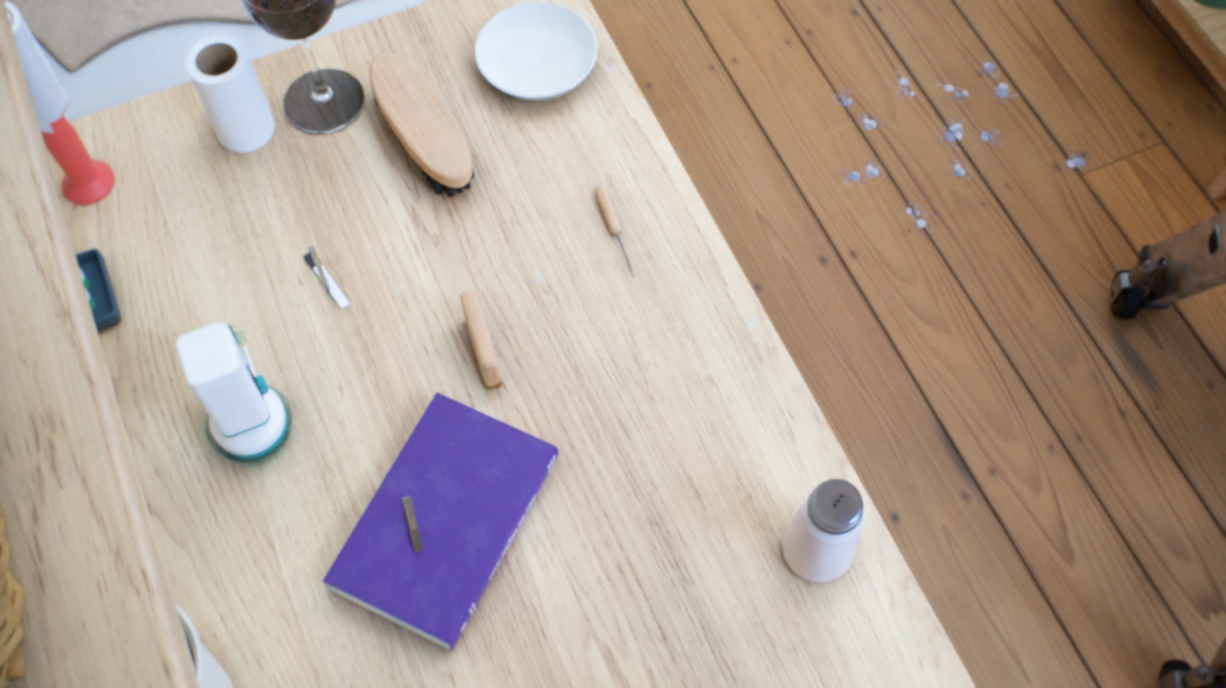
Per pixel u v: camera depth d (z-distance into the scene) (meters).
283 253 1.146
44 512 0.465
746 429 1.068
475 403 1.079
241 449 1.030
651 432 1.066
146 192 1.176
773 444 1.061
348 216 1.164
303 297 1.125
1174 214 2.067
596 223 1.160
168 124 1.211
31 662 0.440
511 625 0.992
